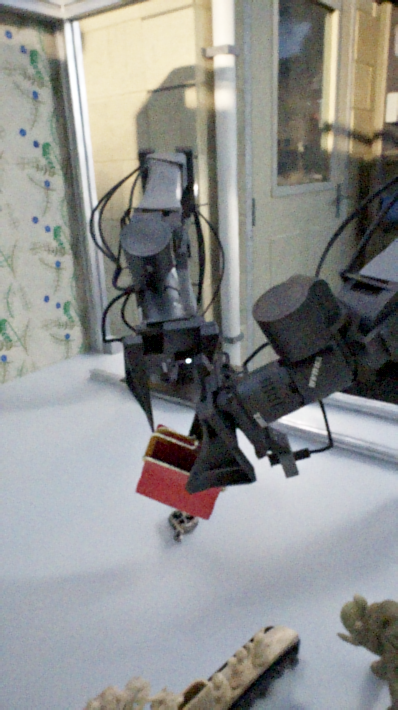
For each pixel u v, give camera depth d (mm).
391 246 543
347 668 475
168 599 561
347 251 2710
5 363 1166
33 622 540
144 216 599
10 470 822
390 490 729
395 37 2409
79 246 1276
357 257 557
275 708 443
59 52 1131
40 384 1158
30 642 517
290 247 2194
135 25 1611
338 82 2302
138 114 1703
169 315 610
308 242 2326
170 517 671
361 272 544
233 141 1617
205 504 591
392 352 498
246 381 520
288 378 501
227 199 1667
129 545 645
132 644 509
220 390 503
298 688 459
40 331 1228
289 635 466
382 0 2317
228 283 1759
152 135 1694
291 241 2192
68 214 1237
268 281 2100
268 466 801
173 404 1028
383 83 2411
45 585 588
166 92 1614
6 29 1040
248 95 1770
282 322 455
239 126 1759
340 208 2551
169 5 1521
